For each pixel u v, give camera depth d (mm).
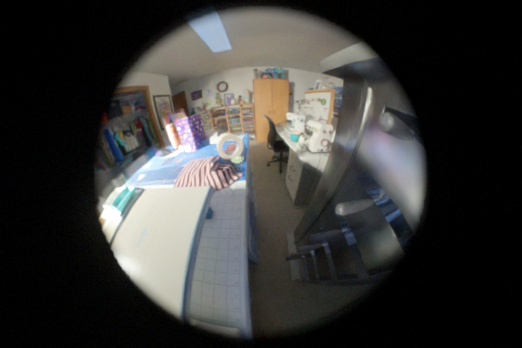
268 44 1035
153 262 70
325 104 1186
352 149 233
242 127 3048
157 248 89
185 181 348
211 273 133
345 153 266
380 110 117
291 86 2597
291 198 1392
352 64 131
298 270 595
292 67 2120
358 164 223
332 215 345
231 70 2185
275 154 2431
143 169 480
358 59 73
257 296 505
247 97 2609
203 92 2480
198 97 2534
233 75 2294
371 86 114
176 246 101
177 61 943
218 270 140
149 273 54
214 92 2545
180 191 194
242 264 154
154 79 984
